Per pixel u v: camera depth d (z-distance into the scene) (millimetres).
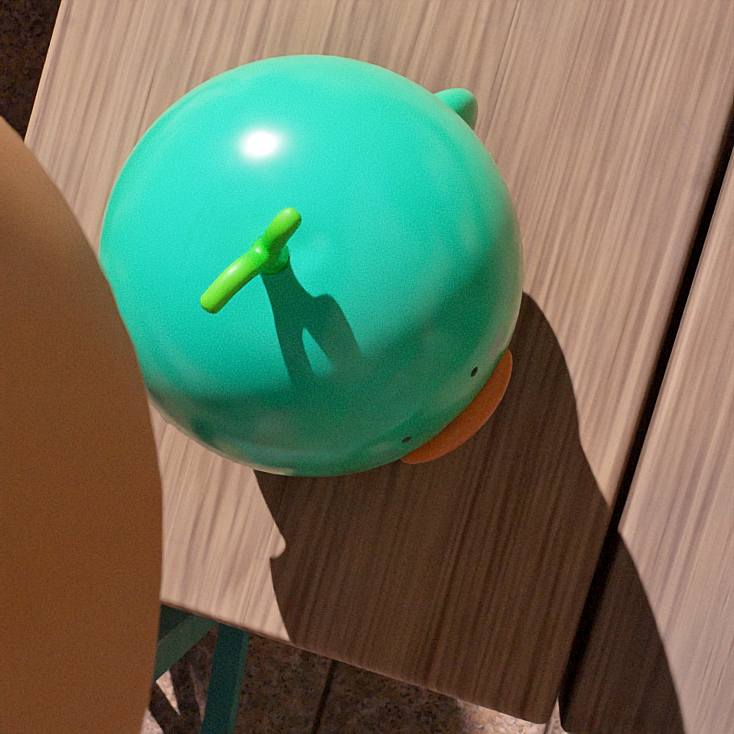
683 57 352
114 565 67
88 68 375
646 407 381
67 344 65
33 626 54
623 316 356
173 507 375
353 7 364
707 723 357
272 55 367
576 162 357
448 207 251
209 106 257
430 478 365
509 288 269
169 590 376
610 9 354
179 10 371
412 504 366
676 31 352
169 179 251
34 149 378
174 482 375
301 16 366
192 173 249
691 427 355
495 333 268
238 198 243
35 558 54
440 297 250
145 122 373
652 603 358
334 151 245
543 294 359
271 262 235
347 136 247
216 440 268
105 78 374
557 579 361
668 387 356
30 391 57
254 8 368
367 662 369
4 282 58
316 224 241
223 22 369
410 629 367
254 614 373
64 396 62
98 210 376
